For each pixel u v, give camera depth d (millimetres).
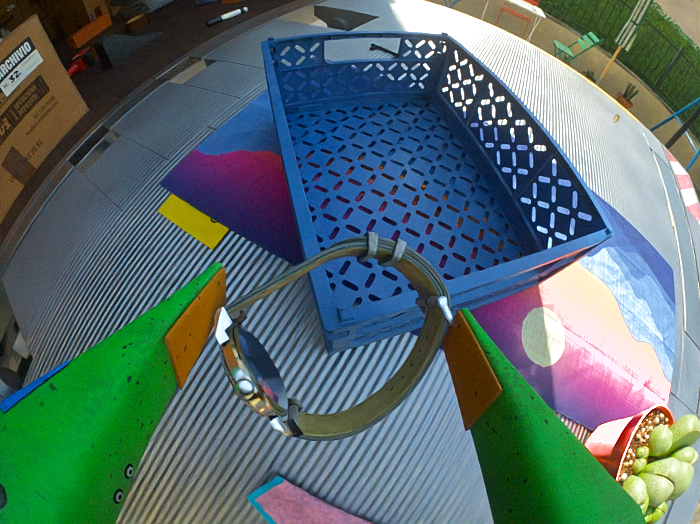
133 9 728
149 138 364
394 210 306
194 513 183
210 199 314
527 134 241
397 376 104
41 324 238
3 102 194
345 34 272
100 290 265
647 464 128
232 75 432
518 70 520
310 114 373
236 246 294
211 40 513
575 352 258
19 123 256
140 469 194
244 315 104
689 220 396
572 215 216
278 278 88
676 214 393
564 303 281
